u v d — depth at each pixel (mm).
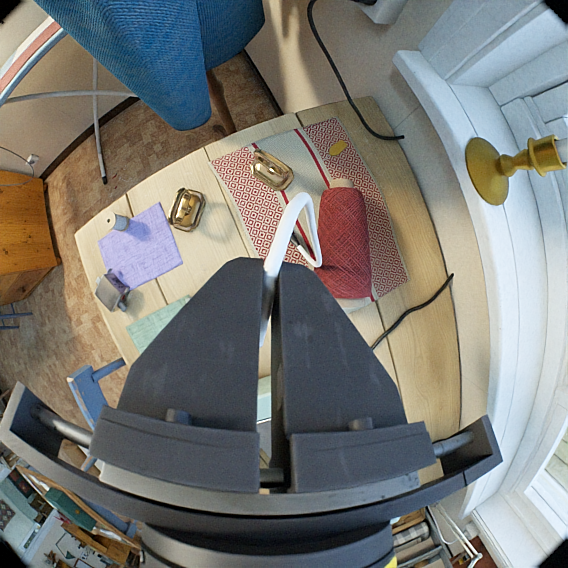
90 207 1020
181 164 329
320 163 334
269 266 94
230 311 74
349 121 325
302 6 276
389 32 182
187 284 356
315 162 334
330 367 64
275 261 94
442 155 262
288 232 96
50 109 541
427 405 404
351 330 77
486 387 316
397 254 356
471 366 364
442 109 175
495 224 194
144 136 979
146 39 99
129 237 341
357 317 370
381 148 332
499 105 168
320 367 63
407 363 386
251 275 90
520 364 225
